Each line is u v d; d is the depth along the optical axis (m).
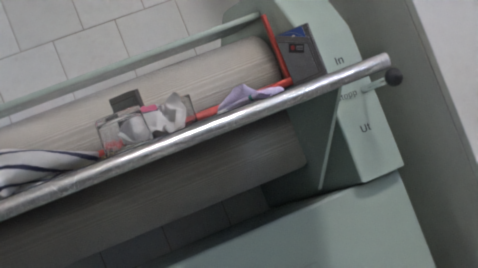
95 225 2.246
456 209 2.455
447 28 2.351
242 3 2.496
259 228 2.259
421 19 2.334
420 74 2.400
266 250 2.255
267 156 2.386
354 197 2.333
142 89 2.327
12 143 2.218
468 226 2.436
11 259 2.182
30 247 2.196
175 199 2.312
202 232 2.774
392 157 2.340
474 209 2.396
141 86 2.332
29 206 1.821
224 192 2.370
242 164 2.364
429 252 2.373
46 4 2.726
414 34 2.369
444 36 2.346
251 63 2.401
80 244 2.243
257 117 1.973
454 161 2.401
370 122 2.335
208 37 2.430
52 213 2.223
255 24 2.477
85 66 2.737
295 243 2.277
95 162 1.893
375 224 2.340
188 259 2.202
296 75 2.196
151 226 2.321
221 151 2.352
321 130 2.213
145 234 2.727
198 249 2.321
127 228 2.283
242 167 2.365
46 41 2.714
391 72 2.216
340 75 2.031
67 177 1.849
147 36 2.799
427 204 2.549
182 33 2.829
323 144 2.225
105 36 2.763
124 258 2.702
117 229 2.272
